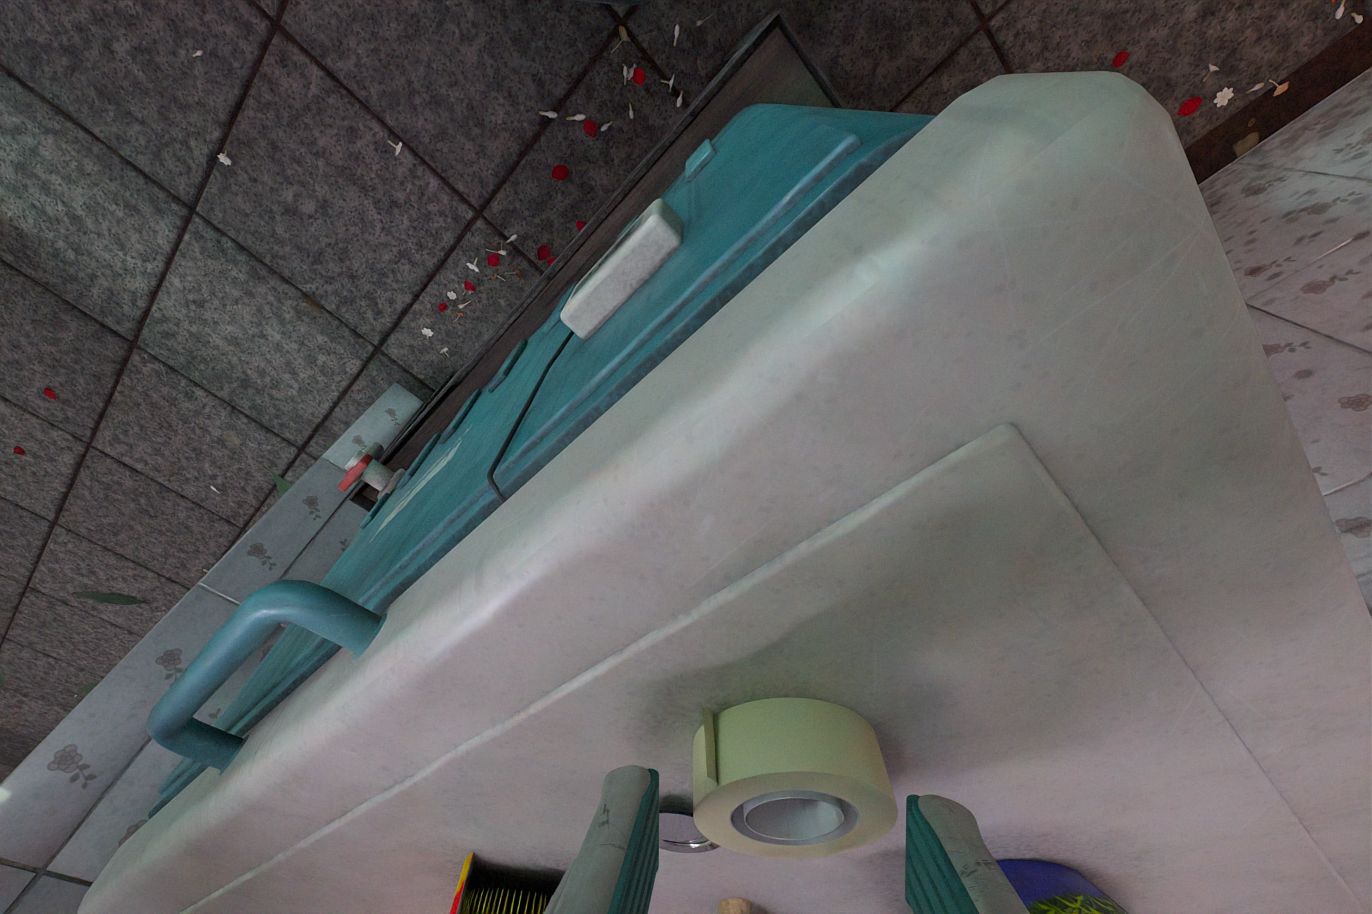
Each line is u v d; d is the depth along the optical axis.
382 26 0.638
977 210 0.080
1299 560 0.113
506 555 0.133
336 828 0.211
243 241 0.790
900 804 0.178
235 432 0.989
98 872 0.395
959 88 0.647
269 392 0.936
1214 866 0.195
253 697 0.295
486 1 0.620
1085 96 0.074
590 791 0.183
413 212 0.756
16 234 0.798
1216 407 0.093
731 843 0.155
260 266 0.810
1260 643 0.128
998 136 0.081
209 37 0.651
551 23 0.629
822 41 0.628
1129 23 0.606
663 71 0.653
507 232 0.766
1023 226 0.079
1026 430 0.098
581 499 0.120
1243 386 0.092
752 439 0.101
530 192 0.734
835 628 0.128
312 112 0.691
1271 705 0.142
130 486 1.077
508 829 0.204
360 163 0.723
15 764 1.835
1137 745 0.151
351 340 0.873
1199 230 0.079
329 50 0.653
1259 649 0.129
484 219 0.761
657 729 0.158
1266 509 0.105
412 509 0.333
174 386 0.938
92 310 0.863
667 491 0.110
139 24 0.647
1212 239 0.081
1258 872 0.196
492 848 0.215
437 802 0.193
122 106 0.697
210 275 0.821
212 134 0.711
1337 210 0.546
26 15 0.647
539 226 0.759
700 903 0.241
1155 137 0.073
